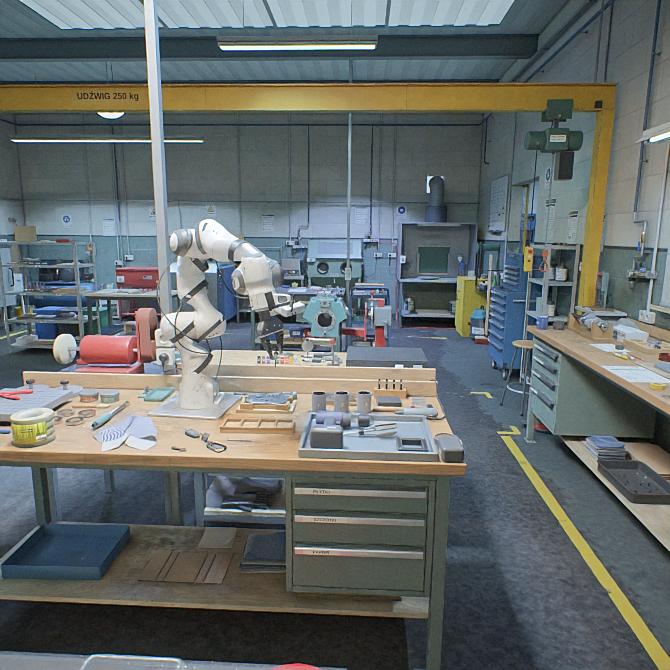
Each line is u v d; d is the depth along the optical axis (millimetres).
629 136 3928
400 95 4120
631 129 3900
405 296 9419
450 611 2180
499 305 5759
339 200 9160
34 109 4244
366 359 2509
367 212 9173
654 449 3284
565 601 2246
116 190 9325
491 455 3727
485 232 8505
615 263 4107
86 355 2463
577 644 2011
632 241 3854
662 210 3475
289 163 9063
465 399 4990
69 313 6739
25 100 4274
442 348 7215
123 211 9389
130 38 6259
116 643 1992
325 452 1648
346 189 9119
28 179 9368
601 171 4107
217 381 2328
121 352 2450
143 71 7576
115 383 2355
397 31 5989
